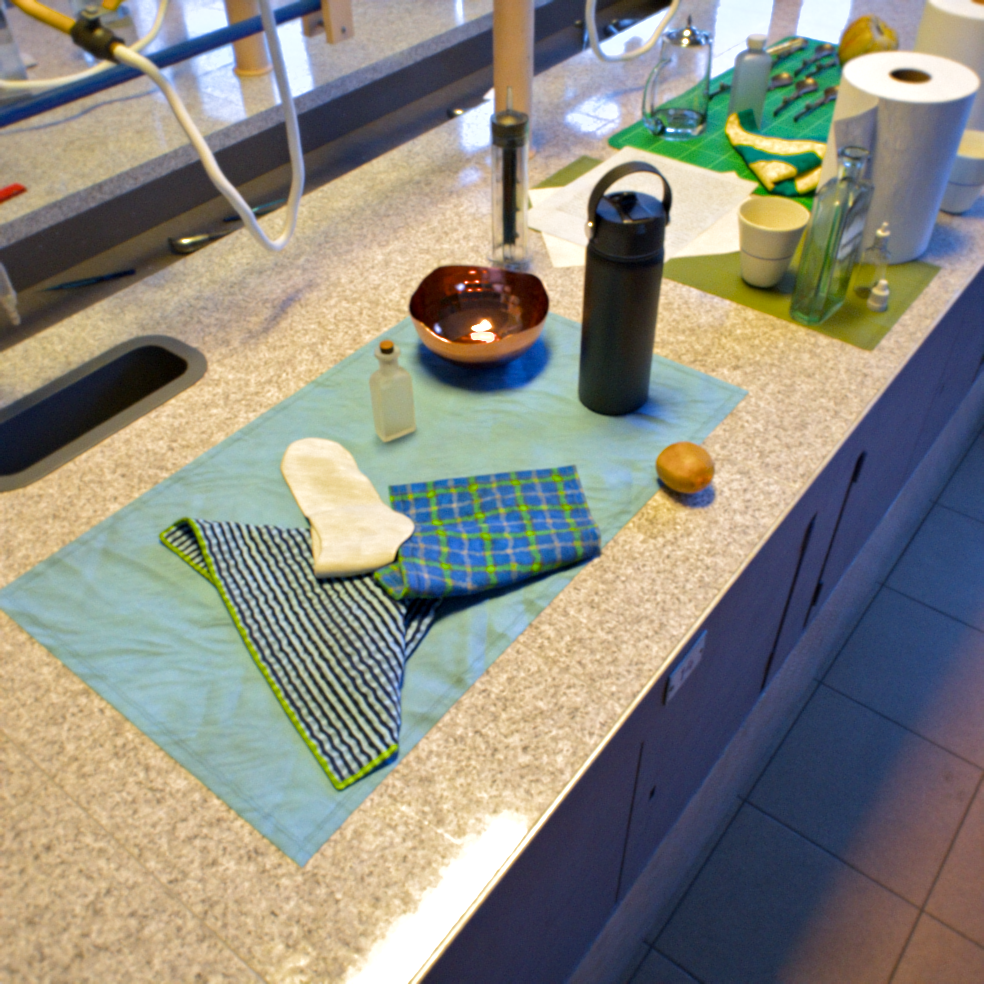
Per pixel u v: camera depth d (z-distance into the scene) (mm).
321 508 885
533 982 967
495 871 638
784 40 1753
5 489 911
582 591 812
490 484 901
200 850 651
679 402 995
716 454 936
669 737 997
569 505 880
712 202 1307
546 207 1303
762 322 1100
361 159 1654
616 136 1463
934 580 1971
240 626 783
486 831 658
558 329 1094
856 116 1061
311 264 1208
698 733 1117
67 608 806
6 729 722
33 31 1855
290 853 648
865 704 1758
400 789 682
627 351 923
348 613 765
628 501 889
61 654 771
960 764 1667
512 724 719
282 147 1624
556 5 2058
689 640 780
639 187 1342
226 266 1207
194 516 883
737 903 1499
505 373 1035
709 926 1474
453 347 980
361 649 740
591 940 1128
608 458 933
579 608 799
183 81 1658
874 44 1553
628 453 938
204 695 741
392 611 760
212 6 1949
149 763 700
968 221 1263
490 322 1092
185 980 591
